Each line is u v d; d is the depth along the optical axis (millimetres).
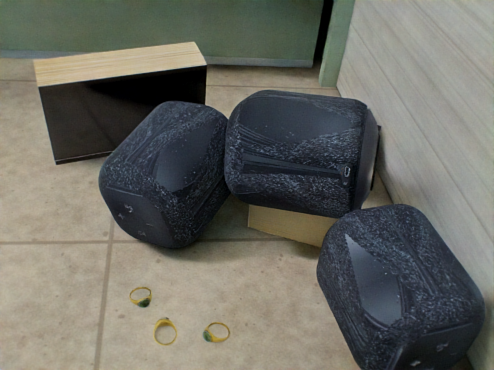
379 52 622
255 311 450
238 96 730
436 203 489
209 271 480
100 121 553
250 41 783
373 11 639
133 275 467
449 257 389
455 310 357
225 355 414
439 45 483
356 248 397
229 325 437
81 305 437
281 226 515
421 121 518
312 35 788
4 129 617
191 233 456
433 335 354
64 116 533
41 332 413
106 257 480
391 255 383
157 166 430
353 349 395
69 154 570
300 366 413
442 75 478
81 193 544
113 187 442
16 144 597
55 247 483
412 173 537
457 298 361
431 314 353
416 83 528
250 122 423
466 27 438
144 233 466
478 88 421
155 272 473
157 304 446
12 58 751
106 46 760
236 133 428
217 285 468
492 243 403
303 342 431
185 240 459
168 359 406
